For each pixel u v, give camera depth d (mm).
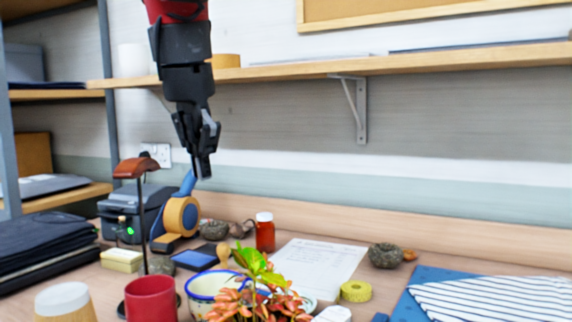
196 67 568
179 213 1070
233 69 958
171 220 1075
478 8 875
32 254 880
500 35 875
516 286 780
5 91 1187
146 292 685
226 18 1227
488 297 743
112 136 1524
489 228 919
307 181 1164
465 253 953
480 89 910
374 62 789
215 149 591
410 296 768
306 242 1091
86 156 1663
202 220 1278
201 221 1271
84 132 1649
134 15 1419
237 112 1254
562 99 835
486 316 681
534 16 839
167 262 892
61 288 619
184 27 526
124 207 1107
